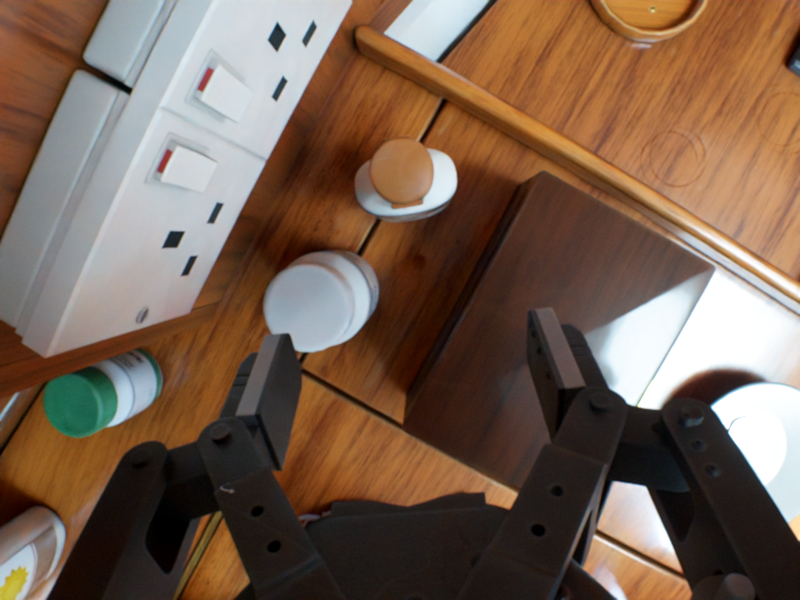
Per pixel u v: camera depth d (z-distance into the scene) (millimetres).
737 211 521
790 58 499
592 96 515
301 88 197
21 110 114
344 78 323
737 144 513
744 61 503
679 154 517
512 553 81
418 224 331
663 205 295
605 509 347
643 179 522
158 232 152
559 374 125
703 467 95
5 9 95
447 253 333
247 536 90
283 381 147
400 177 212
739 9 497
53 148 124
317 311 240
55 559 363
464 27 529
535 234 265
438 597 82
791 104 505
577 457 96
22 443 364
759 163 514
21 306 129
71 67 121
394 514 98
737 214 521
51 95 120
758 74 503
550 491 92
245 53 143
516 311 270
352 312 246
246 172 192
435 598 82
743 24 498
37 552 335
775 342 328
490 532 91
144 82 120
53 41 112
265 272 340
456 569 86
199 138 146
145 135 122
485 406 276
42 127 123
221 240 205
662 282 264
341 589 85
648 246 263
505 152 324
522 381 274
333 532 95
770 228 521
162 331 274
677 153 517
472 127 323
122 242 136
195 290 207
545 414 139
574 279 266
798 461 323
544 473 94
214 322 345
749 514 85
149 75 120
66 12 110
